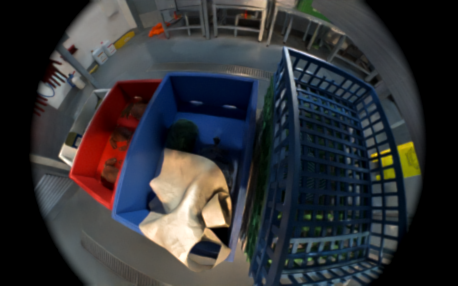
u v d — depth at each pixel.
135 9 1.243
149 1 1.160
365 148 0.288
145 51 1.231
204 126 0.573
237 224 0.272
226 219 0.354
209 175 0.366
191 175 0.402
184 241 0.219
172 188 0.410
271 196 0.244
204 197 0.338
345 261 0.176
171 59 1.105
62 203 0.515
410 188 0.598
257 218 0.292
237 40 1.249
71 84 0.889
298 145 0.173
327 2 0.072
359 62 1.221
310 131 0.303
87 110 0.510
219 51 1.139
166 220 0.251
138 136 0.358
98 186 0.396
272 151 0.283
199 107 0.610
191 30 1.407
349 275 0.130
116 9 0.995
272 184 0.245
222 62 1.059
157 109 0.436
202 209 0.309
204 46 1.187
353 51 1.205
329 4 0.070
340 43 0.827
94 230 0.522
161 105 0.457
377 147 0.241
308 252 0.201
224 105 0.629
